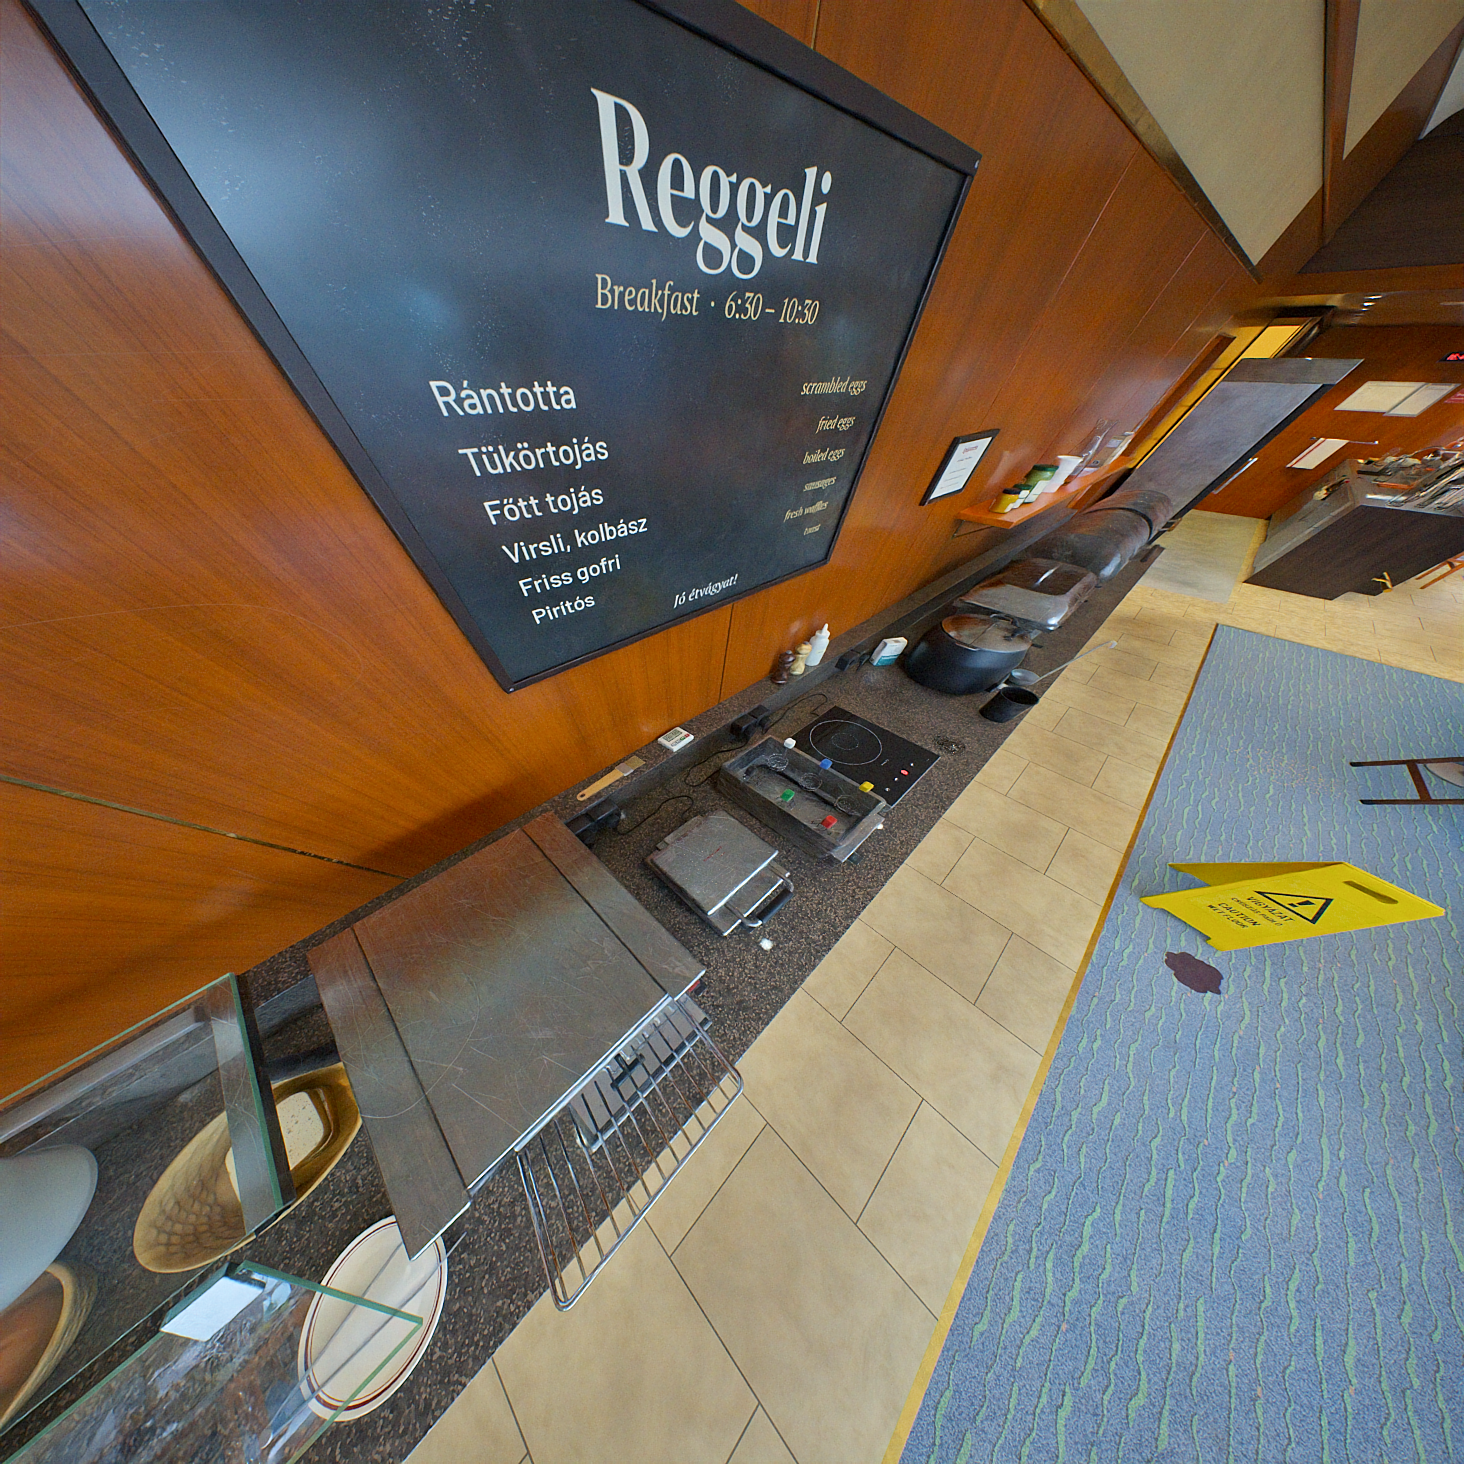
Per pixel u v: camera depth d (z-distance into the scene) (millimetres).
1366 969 1474
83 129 182
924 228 490
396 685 474
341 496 325
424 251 261
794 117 335
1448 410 4412
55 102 175
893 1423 839
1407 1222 1041
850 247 446
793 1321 927
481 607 463
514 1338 908
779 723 1315
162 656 323
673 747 1018
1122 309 1060
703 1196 1064
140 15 170
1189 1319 933
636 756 1019
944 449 964
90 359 220
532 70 240
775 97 318
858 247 452
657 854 820
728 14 270
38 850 361
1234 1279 974
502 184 262
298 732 438
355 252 245
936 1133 1154
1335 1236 1023
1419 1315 939
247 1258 531
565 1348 900
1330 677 2843
